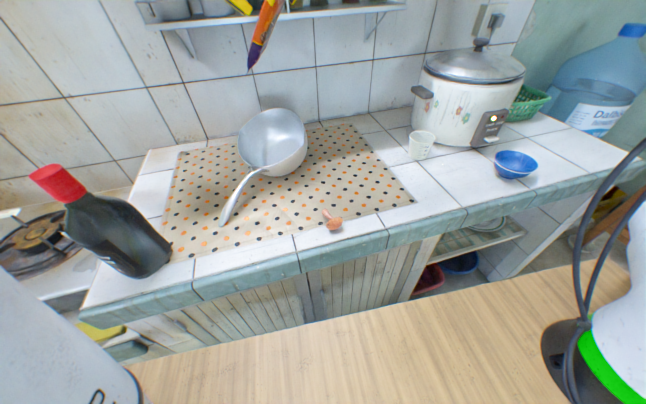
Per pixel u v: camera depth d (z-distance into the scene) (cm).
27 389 10.1
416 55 83.1
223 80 71.4
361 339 41.1
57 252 55.6
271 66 72.5
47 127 66.8
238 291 51.9
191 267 46.5
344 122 87.4
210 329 61.0
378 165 67.9
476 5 77.6
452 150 72.5
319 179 64.3
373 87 86.4
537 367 37.5
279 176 65.7
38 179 30.1
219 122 79.2
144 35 59.8
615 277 47.6
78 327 53.6
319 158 71.3
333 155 72.2
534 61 99.9
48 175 30.6
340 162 69.5
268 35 48.6
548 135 76.9
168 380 37.8
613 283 46.7
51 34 55.1
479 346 39.8
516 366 37.7
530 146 72.8
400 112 91.9
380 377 37.2
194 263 47.3
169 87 68.6
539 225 91.7
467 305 44.6
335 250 48.9
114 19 56.3
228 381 37.4
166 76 66.7
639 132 138.8
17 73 57.9
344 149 74.4
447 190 59.9
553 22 90.4
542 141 74.5
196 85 70.2
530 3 82.2
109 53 60.2
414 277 77.5
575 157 68.1
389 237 51.6
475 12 79.0
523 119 83.7
